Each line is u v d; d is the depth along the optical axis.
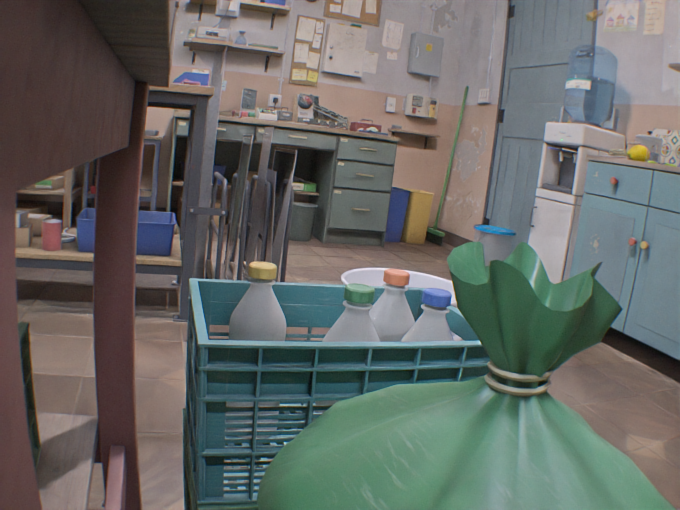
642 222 1.972
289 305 0.864
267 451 0.625
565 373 1.808
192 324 0.702
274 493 0.350
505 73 3.690
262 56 3.827
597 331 0.320
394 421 0.363
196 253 2.311
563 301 0.373
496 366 0.350
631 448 1.276
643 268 1.959
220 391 0.598
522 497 0.287
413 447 0.335
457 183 4.309
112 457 0.737
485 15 3.919
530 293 0.310
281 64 3.885
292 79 3.925
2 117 0.096
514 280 0.304
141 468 0.998
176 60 3.638
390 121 4.253
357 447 0.348
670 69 2.269
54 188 3.109
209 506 0.614
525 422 0.329
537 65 3.335
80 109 0.283
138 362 1.491
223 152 3.871
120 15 0.272
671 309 1.803
